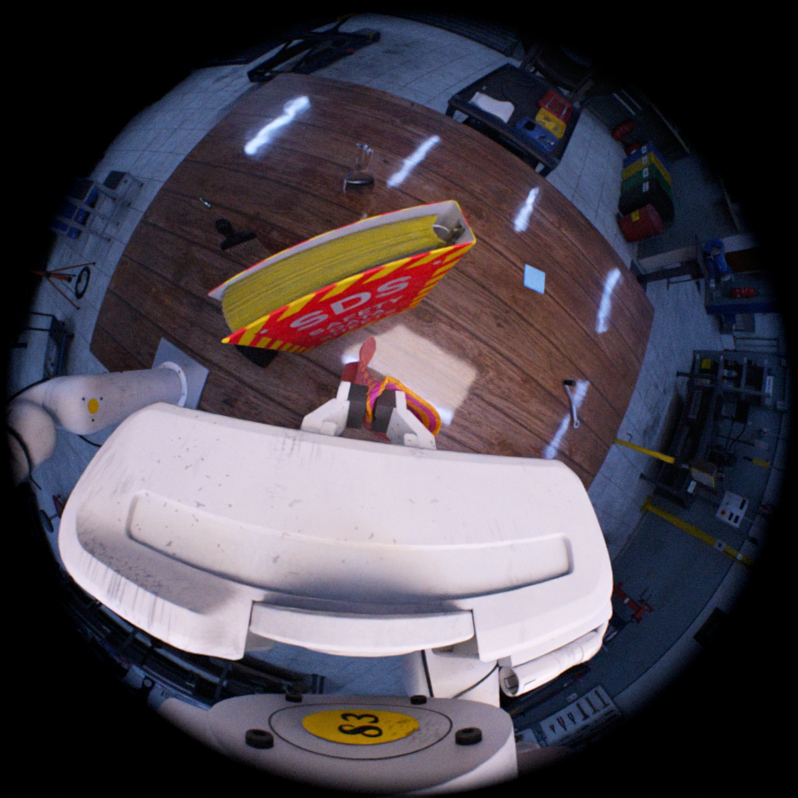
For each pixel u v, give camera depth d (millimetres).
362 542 57
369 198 449
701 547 1097
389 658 1842
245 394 482
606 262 552
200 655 1325
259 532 53
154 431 59
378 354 509
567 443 615
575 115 470
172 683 675
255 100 316
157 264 387
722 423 1384
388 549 59
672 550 1446
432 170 451
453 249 203
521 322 541
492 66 956
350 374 432
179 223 378
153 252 377
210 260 418
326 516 60
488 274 512
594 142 1250
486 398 556
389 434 125
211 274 425
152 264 383
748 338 1585
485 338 534
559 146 501
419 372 526
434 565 58
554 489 85
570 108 452
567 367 578
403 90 1006
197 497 51
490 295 521
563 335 563
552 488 86
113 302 371
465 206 478
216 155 351
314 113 369
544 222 508
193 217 384
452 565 59
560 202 503
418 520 66
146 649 1482
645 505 2037
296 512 58
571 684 1307
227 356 463
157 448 56
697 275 1187
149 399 328
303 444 76
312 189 425
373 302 311
